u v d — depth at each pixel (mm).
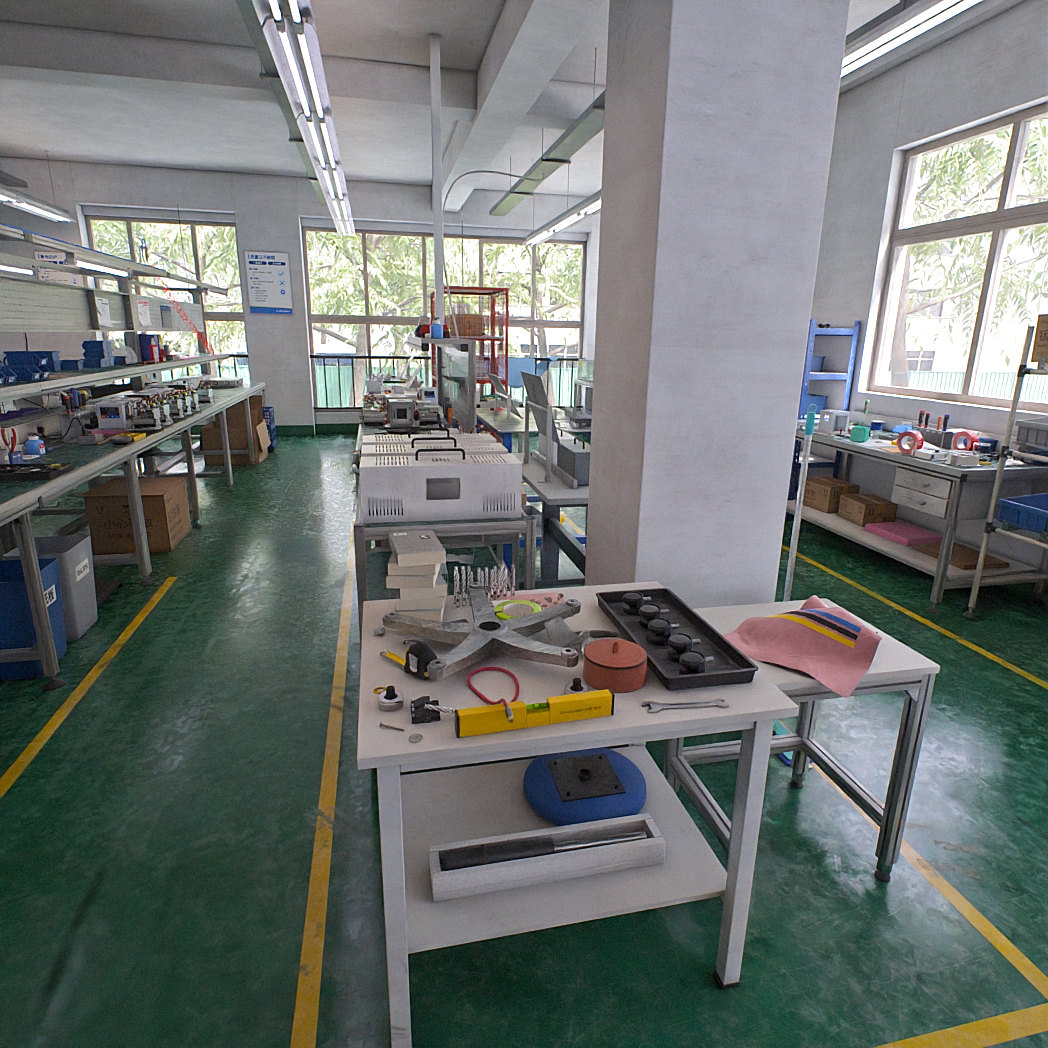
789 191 1834
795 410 2022
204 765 2264
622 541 2145
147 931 1638
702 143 1747
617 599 1781
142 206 8172
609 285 2157
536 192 9113
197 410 5038
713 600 2141
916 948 1633
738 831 1419
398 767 1175
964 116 4177
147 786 2155
